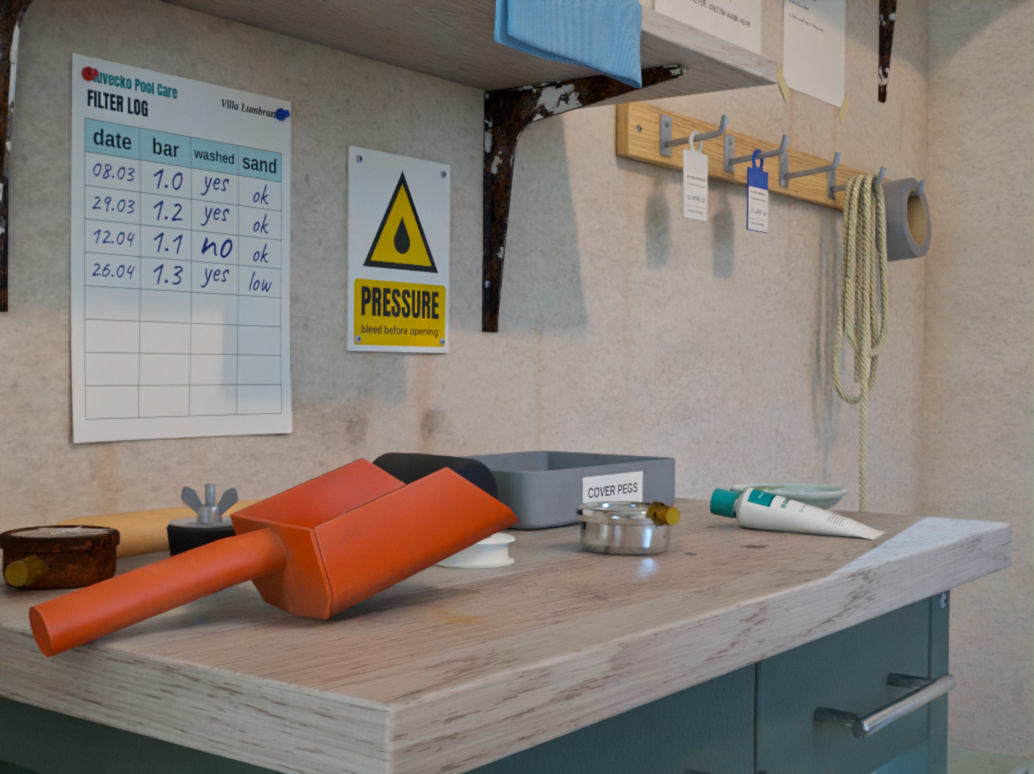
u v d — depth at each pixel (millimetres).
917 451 2189
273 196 1045
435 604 701
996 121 2130
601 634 627
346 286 1114
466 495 679
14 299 868
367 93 1130
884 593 879
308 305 1080
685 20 1550
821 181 1825
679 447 1564
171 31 965
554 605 701
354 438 1125
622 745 698
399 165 1159
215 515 755
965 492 2164
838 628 820
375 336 1139
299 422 1074
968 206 2158
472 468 973
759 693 825
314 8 969
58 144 892
